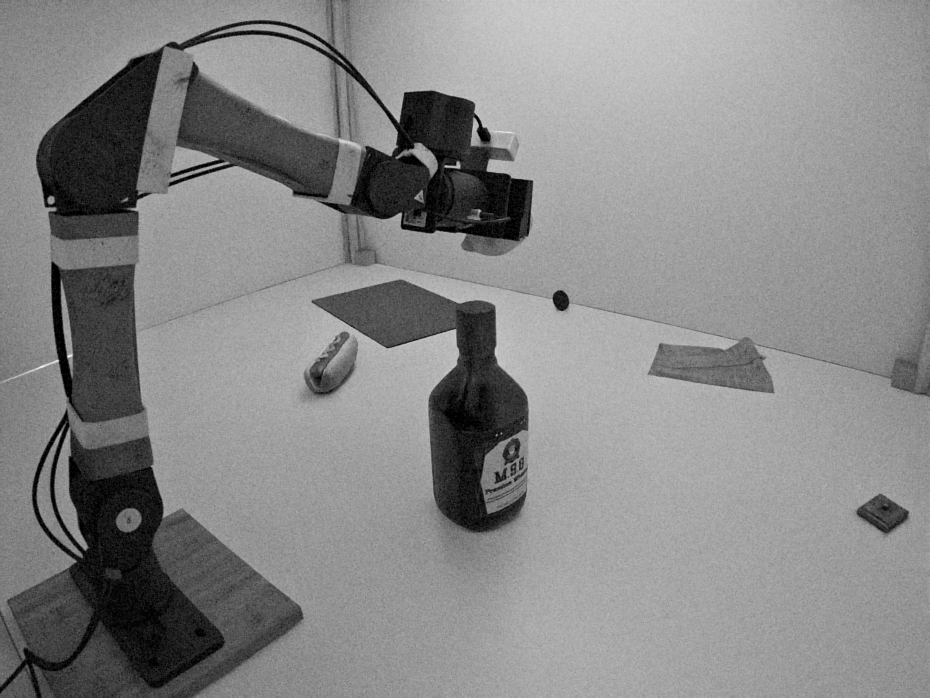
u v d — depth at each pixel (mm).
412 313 1189
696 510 604
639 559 544
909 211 755
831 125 794
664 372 911
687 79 920
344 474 697
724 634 448
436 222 590
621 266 1125
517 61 1111
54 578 493
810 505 590
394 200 532
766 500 607
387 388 899
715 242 989
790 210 885
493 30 1118
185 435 783
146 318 1179
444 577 538
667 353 970
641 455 708
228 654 431
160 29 1034
